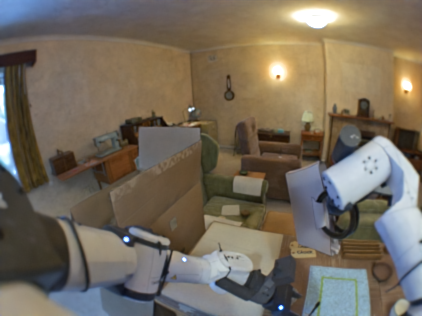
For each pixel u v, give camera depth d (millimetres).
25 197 97
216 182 1816
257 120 4160
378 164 196
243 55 3757
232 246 811
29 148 1349
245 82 3966
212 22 2286
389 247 147
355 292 465
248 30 2696
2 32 609
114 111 2594
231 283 378
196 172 908
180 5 1620
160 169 632
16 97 1085
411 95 2390
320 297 499
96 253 168
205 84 4359
